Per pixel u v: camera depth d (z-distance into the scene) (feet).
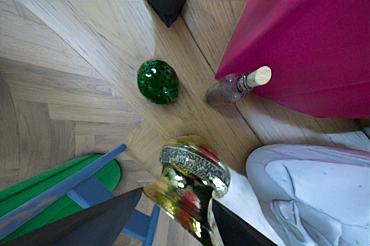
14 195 1.680
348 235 0.301
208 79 0.558
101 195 0.985
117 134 2.833
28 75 2.440
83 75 2.531
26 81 2.451
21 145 2.608
